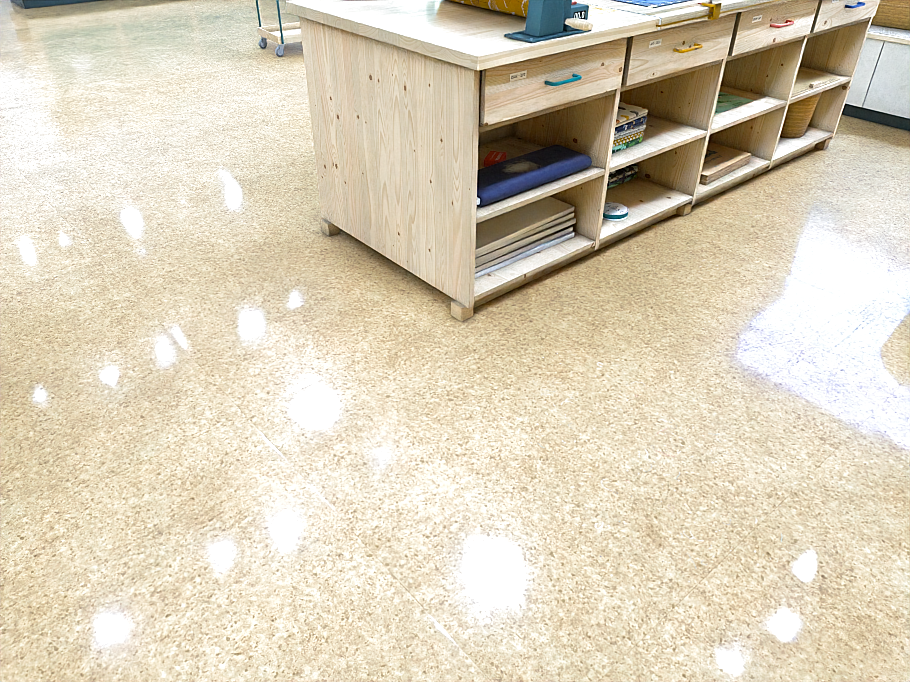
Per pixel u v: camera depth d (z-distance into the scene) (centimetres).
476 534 173.8
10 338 240.4
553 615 155.8
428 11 243.6
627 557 168.6
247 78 506.5
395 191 254.7
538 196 244.9
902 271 283.7
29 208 325.1
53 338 240.6
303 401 214.6
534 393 218.7
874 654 148.9
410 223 255.1
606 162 262.5
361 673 144.5
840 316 256.1
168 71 520.1
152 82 496.1
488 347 238.5
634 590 161.2
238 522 176.3
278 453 196.3
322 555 168.3
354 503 181.7
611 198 315.6
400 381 223.0
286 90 482.9
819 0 312.8
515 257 265.9
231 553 168.6
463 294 246.4
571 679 143.9
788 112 374.5
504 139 290.1
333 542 171.5
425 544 171.2
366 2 256.3
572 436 202.9
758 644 150.5
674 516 179.1
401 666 145.8
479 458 195.4
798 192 347.7
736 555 169.4
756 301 264.0
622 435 203.5
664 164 323.1
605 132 257.6
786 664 146.9
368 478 188.9
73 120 427.5
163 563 166.1
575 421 208.2
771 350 238.4
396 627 153.1
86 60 544.0
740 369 229.6
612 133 256.7
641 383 223.2
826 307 261.0
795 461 195.4
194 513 178.5
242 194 340.1
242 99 465.2
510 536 173.4
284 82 498.9
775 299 265.3
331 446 198.7
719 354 236.3
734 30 278.6
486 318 253.0
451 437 202.2
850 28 365.5
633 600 159.0
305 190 344.6
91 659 146.5
